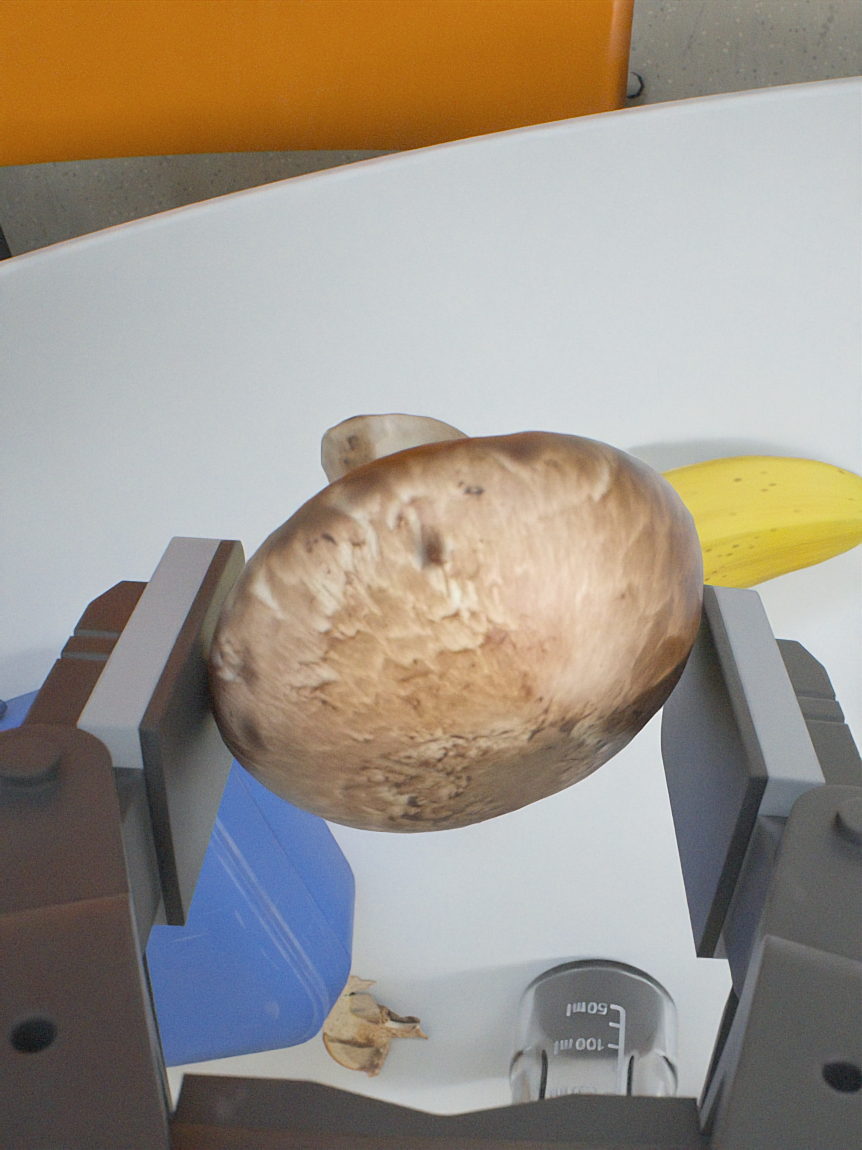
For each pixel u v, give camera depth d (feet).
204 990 1.195
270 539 0.297
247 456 1.043
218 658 0.313
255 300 0.943
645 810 1.302
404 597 0.289
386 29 1.471
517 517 0.285
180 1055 1.274
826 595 1.108
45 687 0.307
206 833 0.351
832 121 0.821
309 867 1.238
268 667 0.303
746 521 0.951
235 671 0.308
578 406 0.997
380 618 0.292
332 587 0.289
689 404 0.990
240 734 0.323
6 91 1.521
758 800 0.310
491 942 1.459
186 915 0.330
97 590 1.147
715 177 0.858
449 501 0.282
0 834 0.239
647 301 0.931
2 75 1.505
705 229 0.887
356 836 1.354
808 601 1.114
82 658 0.322
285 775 0.330
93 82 1.519
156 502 1.078
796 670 0.376
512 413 1.005
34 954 0.195
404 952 1.481
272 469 1.051
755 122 0.827
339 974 1.263
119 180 2.864
